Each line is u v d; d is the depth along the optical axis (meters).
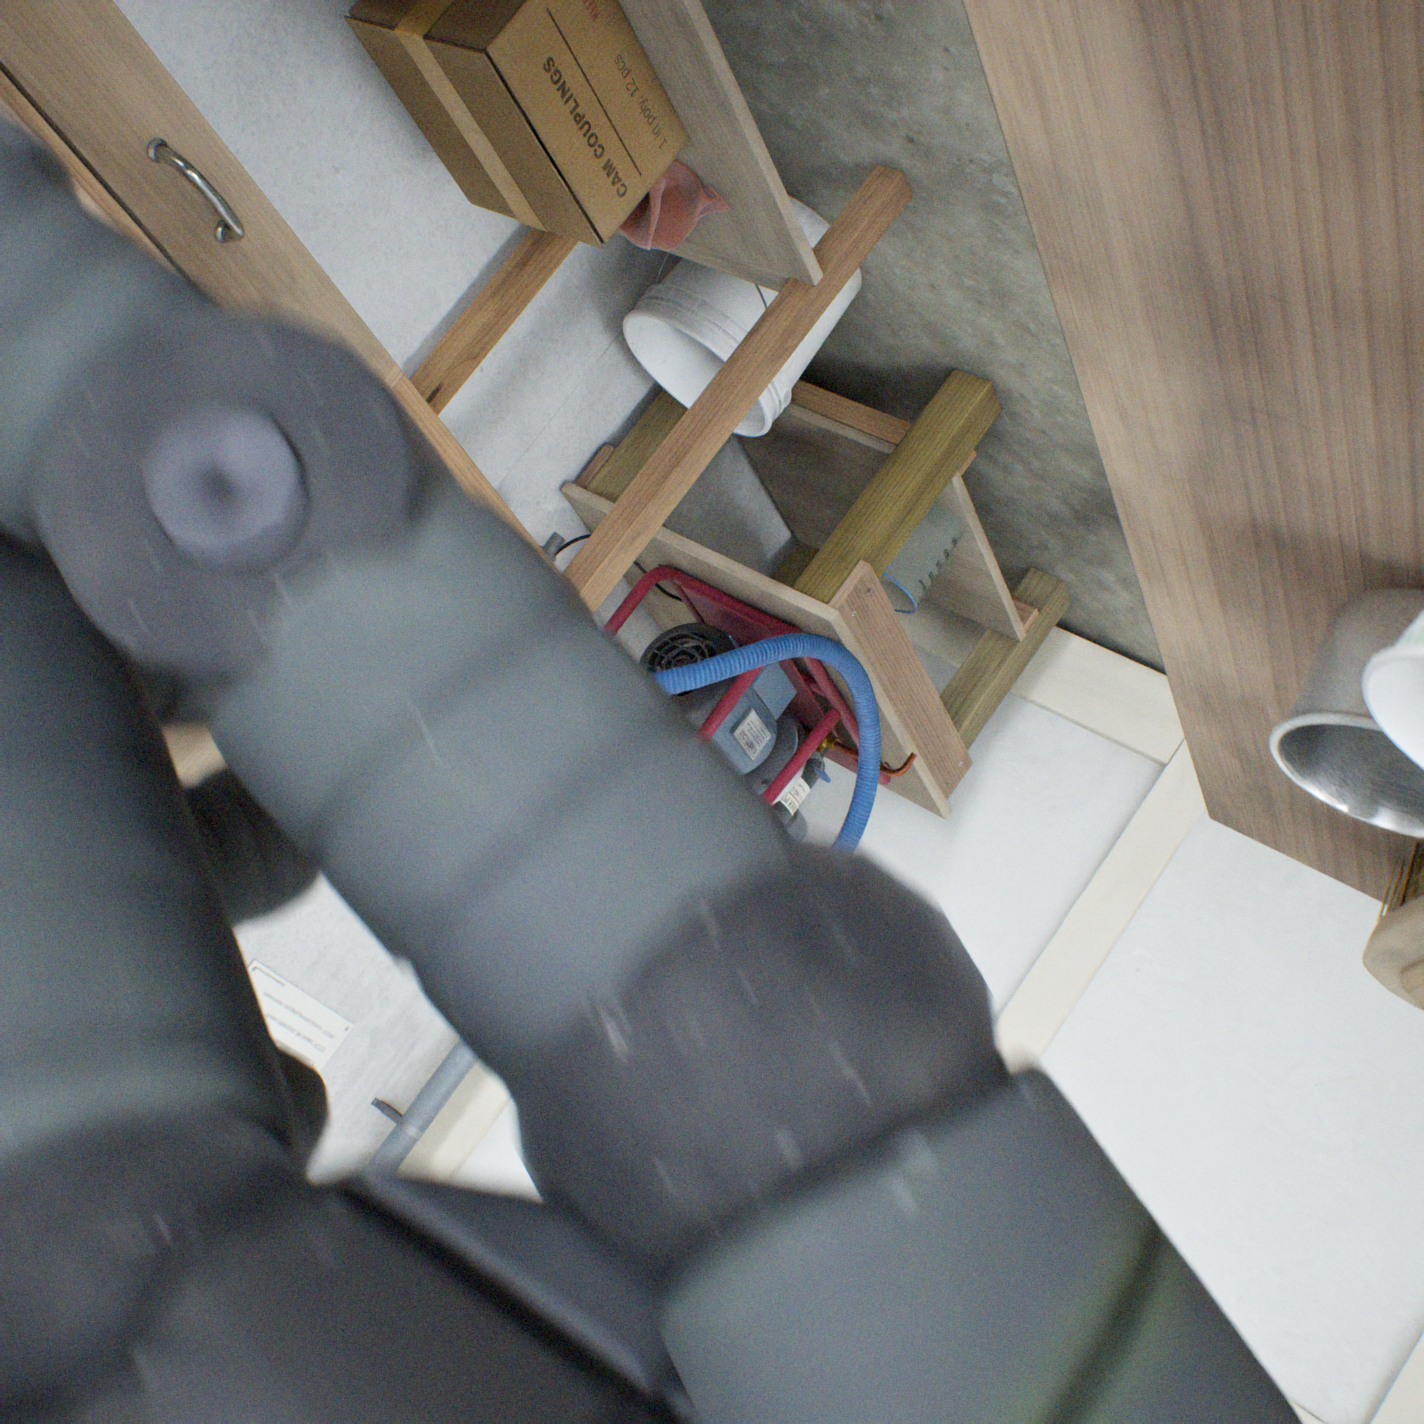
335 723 0.079
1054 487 2.843
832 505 3.102
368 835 0.079
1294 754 0.669
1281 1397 0.077
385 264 2.433
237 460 0.081
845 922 0.077
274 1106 0.080
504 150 2.075
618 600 3.097
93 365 0.083
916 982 0.077
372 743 0.079
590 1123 0.076
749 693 2.757
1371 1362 2.556
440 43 1.947
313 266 1.714
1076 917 3.002
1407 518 0.611
